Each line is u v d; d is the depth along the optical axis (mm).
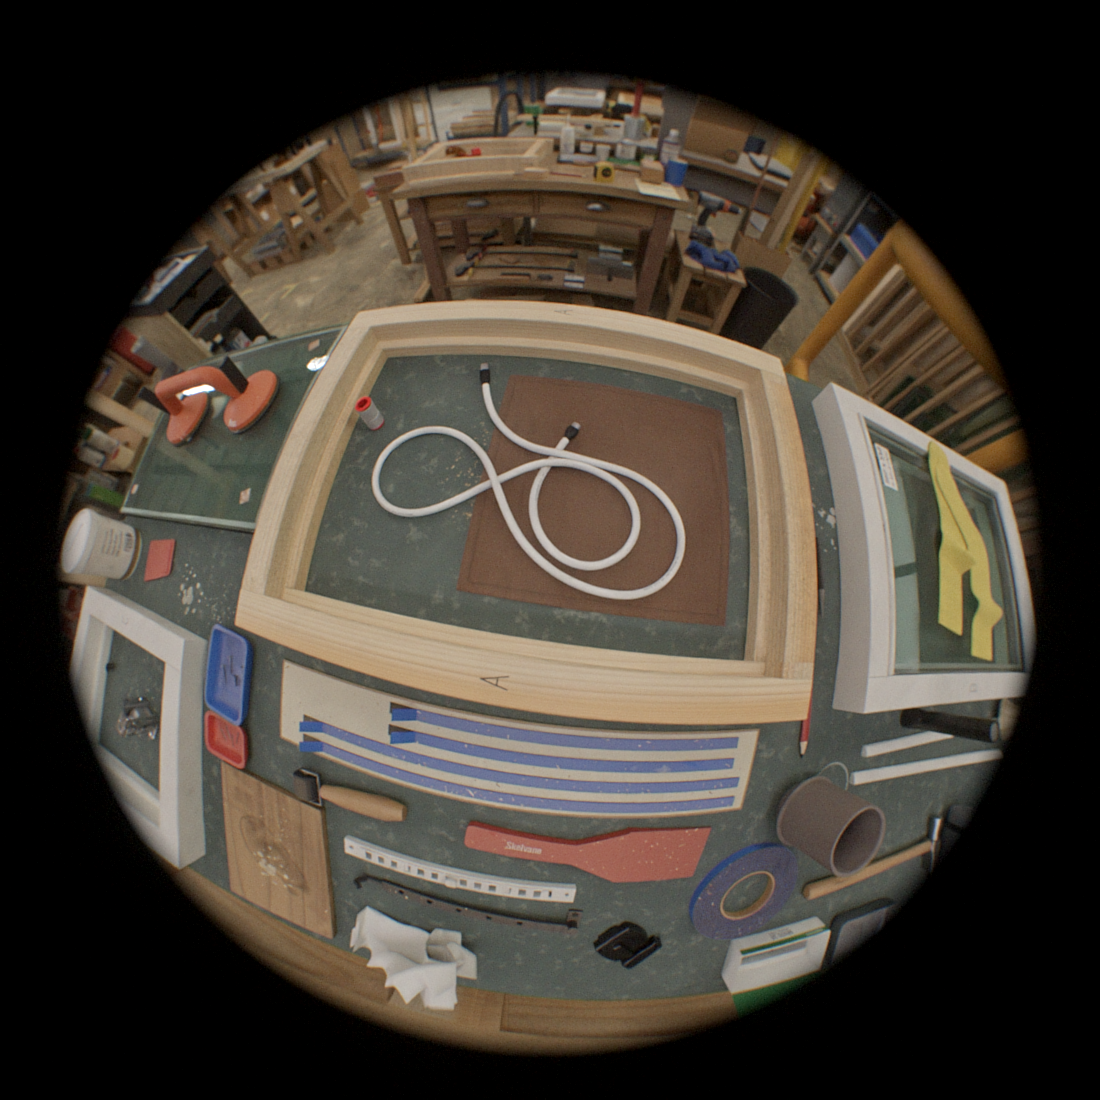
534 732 303
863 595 294
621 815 285
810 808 228
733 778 289
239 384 316
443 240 1564
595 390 388
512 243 1543
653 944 231
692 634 329
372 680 316
